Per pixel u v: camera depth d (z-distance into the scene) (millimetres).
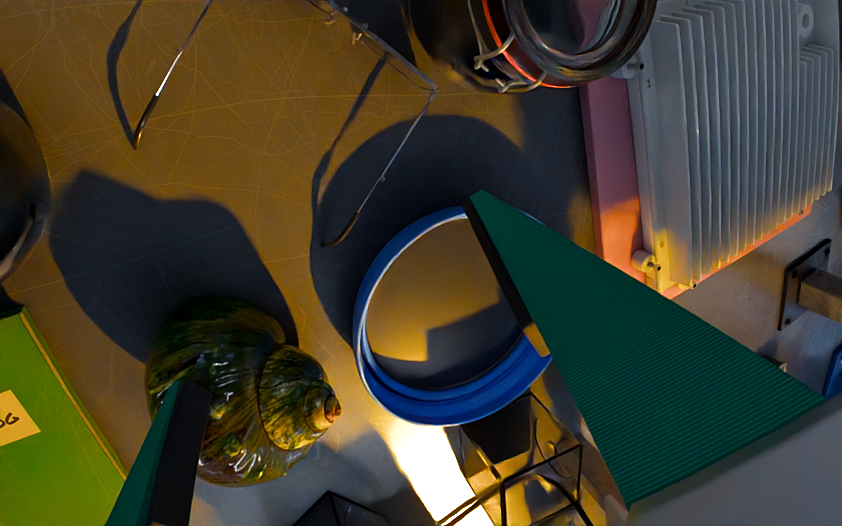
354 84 277
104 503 302
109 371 283
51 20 205
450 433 421
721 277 496
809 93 368
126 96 233
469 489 463
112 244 257
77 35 213
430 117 303
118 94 231
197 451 89
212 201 271
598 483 441
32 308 251
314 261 310
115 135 238
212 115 254
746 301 537
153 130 245
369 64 276
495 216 74
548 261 61
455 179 327
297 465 368
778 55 337
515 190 349
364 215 311
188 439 88
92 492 295
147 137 245
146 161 249
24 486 274
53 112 221
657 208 373
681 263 389
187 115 249
